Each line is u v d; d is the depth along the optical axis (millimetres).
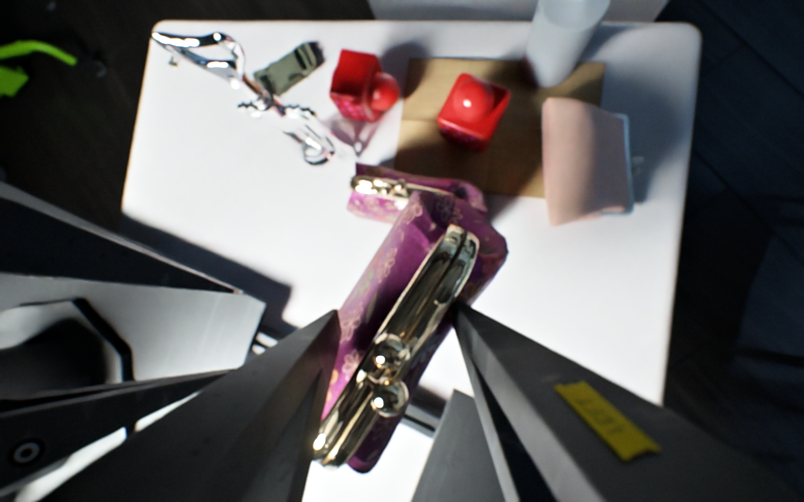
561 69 268
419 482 272
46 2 1397
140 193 372
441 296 84
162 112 373
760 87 938
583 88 291
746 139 936
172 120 370
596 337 280
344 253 324
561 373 56
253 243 343
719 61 962
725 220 932
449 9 529
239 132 354
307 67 344
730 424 900
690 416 917
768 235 912
